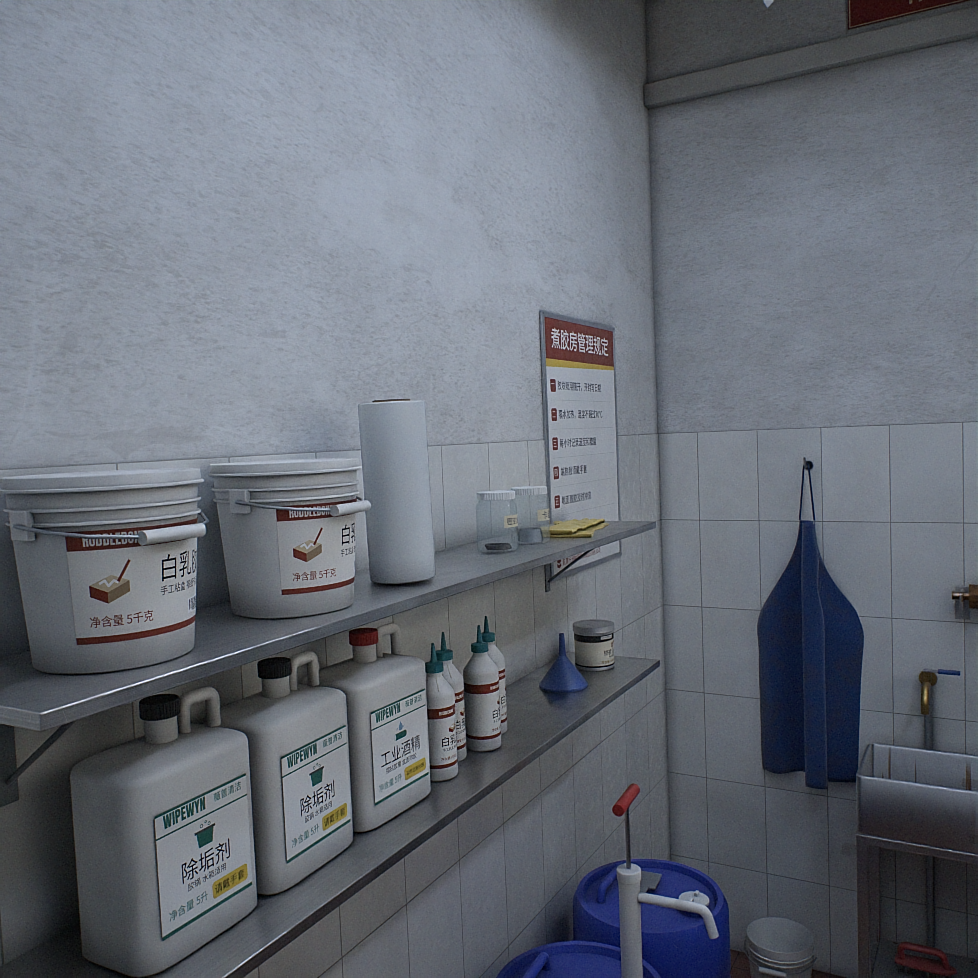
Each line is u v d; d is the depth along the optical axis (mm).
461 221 1970
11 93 1069
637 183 2945
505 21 2154
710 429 3018
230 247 1374
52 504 925
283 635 1106
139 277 1227
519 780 2188
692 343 3027
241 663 1033
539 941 2278
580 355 2514
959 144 2603
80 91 1149
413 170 1808
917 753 2728
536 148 2296
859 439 2790
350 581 1275
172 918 1027
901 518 2748
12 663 1015
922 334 2686
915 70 2645
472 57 2016
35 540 937
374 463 1430
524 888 2207
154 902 1010
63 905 1119
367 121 1676
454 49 1949
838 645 2836
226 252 1367
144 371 1233
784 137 2836
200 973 1016
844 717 2857
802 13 2784
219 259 1354
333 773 1280
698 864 3146
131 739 1208
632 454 2882
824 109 2773
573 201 2496
